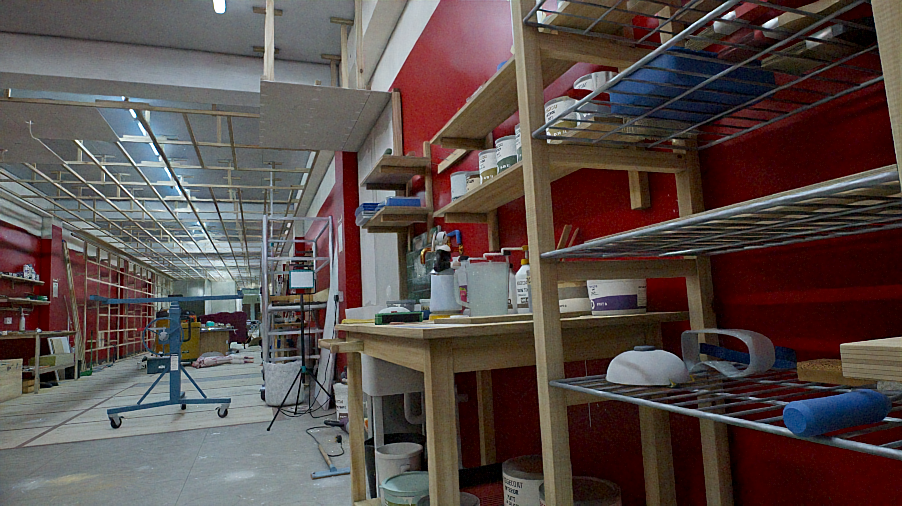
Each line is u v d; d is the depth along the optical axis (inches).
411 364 43.34
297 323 347.87
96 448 142.01
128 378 331.65
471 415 91.96
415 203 107.00
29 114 172.50
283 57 177.41
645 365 31.02
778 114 37.31
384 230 122.79
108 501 98.01
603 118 43.96
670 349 47.49
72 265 402.21
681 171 43.15
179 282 857.27
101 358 474.76
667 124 40.15
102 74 158.90
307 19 155.45
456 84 97.19
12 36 151.72
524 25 38.76
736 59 27.63
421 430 99.35
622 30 51.28
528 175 38.01
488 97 66.90
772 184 37.84
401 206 103.83
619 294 44.16
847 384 27.37
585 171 59.54
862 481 32.12
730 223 26.05
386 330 45.93
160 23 152.76
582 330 43.20
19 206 311.07
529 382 72.26
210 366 391.76
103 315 454.29
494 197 70.99
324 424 160.90
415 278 120.33
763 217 24.78
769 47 25.60
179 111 178.56
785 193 22.29
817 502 34.80
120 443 147.00
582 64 59.81
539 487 49.06
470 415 92.39
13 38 151.76
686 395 27.70
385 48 149.37
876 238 31.35
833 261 33.79
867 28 24.29
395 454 66.12
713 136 42.74
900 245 30.14
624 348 44.41
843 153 33.11
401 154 131.48
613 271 38.94
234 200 317.02
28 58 152.51
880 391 21.53
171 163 241.54
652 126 38.55
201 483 106.99
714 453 40.19
